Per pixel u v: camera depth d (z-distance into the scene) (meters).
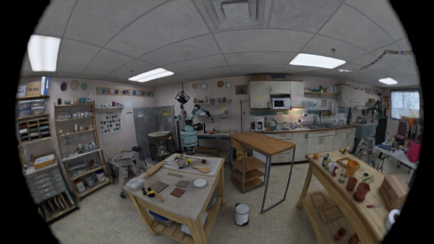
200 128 3.405
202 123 3.495
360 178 0.417
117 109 2.311
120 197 1.307
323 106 2.465
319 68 1.898
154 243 0.688
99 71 1.326
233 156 3.294
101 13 0.345
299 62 1.806
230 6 0.676
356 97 2.180
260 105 2.763
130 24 0.656
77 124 1.186
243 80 3.116
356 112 2.229
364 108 2.050
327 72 2.036
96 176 1.444
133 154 1.706
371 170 0.387
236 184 1.984
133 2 0.427
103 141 1.842
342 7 0.286
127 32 0.750
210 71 2.625
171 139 3.144
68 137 0.931
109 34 0.643
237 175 1.985
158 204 0.646
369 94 1.917
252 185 1.890
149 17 0.665
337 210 0.609
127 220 0.892
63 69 0.585
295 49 1.329
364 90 2.007
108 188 1.404
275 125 2.711
